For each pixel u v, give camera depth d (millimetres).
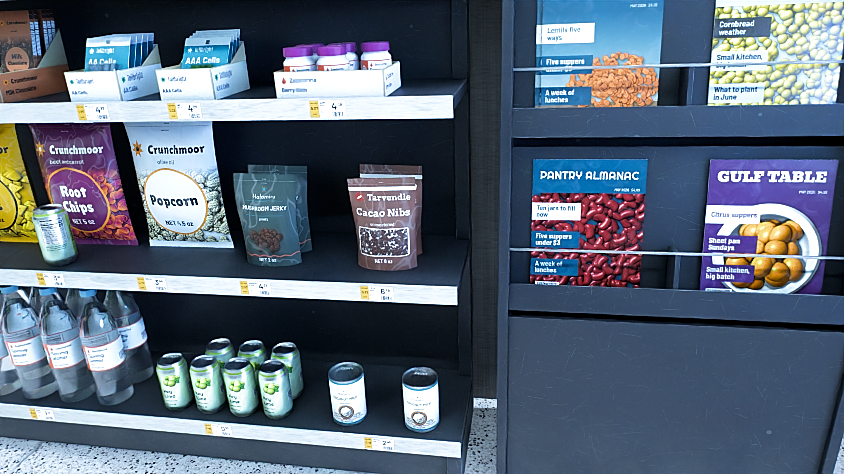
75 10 1290
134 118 1070
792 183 1034
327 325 1476
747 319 1045
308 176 1338
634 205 1092
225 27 1246
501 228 1081
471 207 1355
